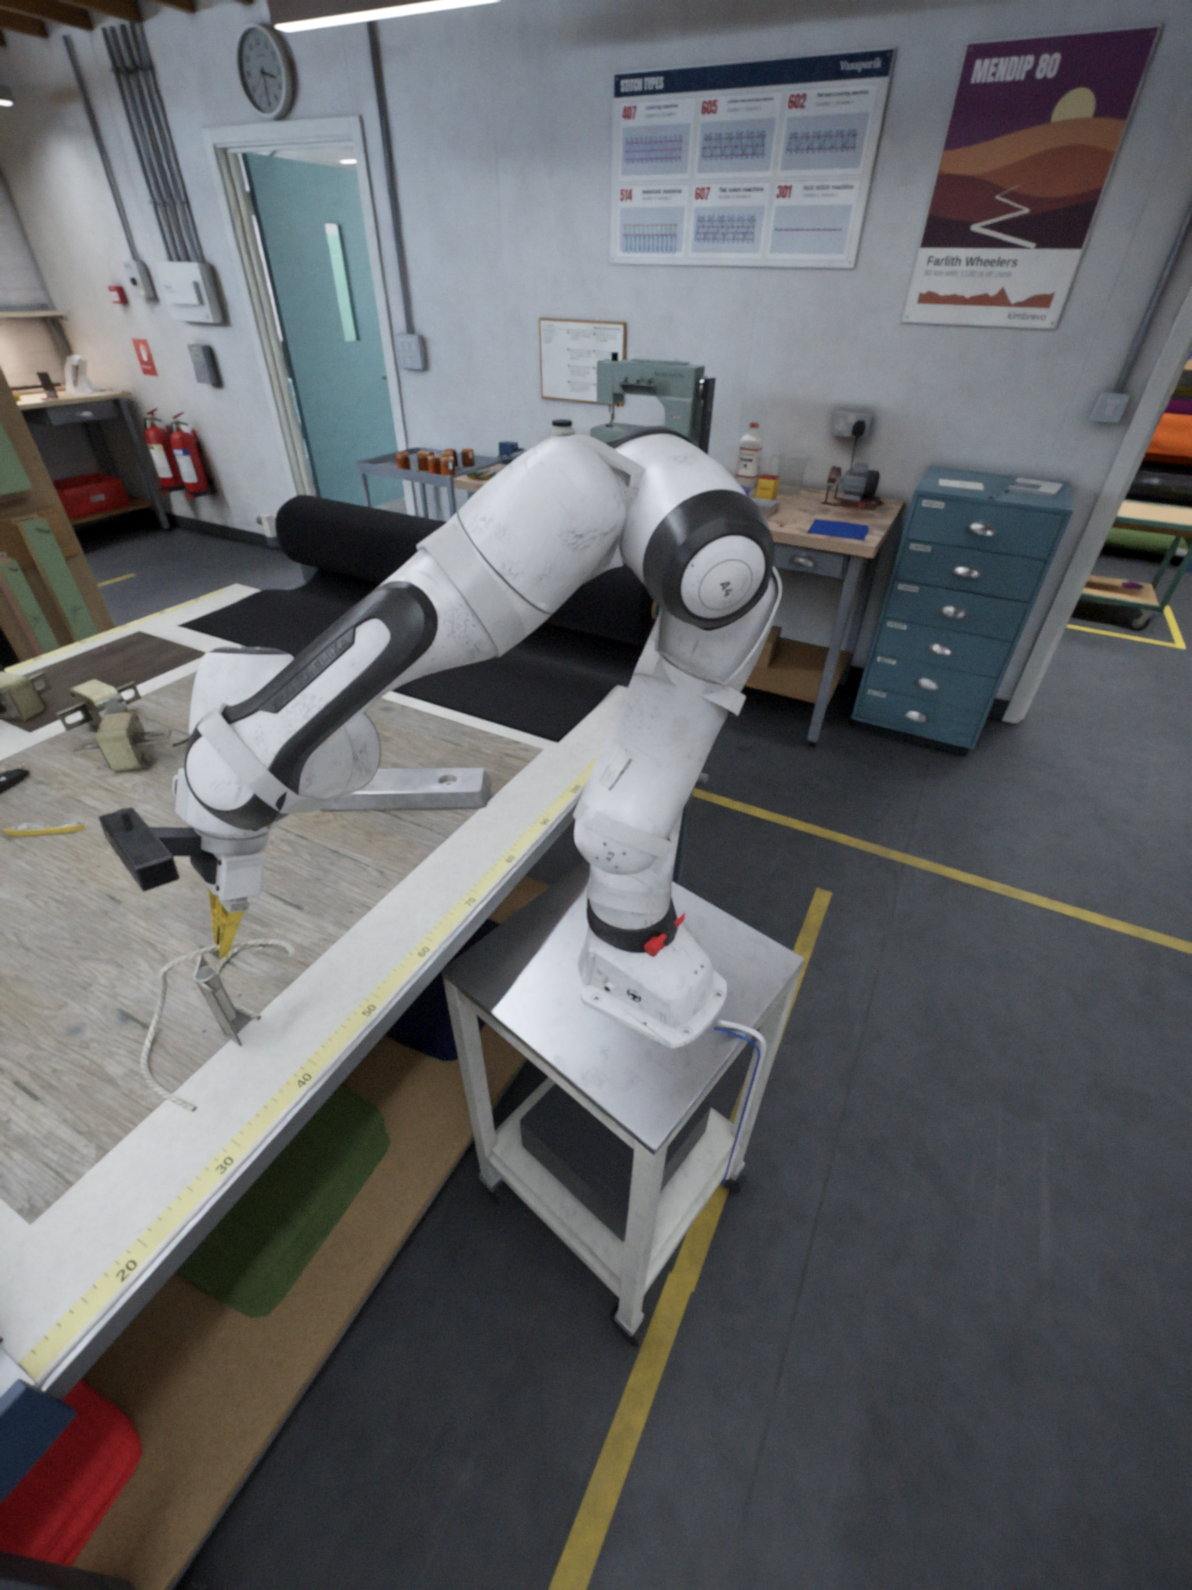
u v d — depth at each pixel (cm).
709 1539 107.1
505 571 51.9
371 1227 119.6
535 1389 121.1
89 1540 89.7
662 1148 82.8
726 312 276.4
